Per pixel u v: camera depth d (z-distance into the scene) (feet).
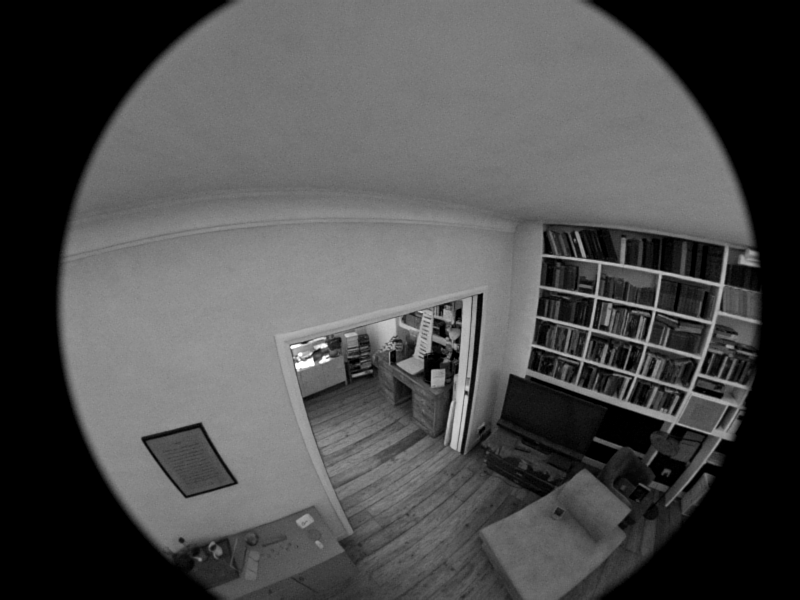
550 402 6.358
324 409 11.290
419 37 0.493
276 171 1.887
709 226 1.847
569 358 6.774
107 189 0.785
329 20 0.371
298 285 3.329
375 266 4.177
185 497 2.055
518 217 6.505
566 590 1.964
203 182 1.597
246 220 2.555
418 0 0.319
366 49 0.548
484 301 6.790
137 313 1.750
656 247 4.048
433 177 2.631
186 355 2.306
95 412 1.204
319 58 0.558
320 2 0.290
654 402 4.348
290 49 0.466
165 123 0.566
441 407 9.314
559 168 1.788
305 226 3.217
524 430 7.130
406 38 0.498
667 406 3.969
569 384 6.677
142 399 1.796
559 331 6.849
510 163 1.904
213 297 2.510
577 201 3.084
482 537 4.048
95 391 1.243
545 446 6.331
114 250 1.398
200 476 2.339
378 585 3.383
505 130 1.240
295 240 3.163
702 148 0.527
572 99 0.710
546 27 0.341
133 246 1.593
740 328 2.401
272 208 2.728
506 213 5.803
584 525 3.302
